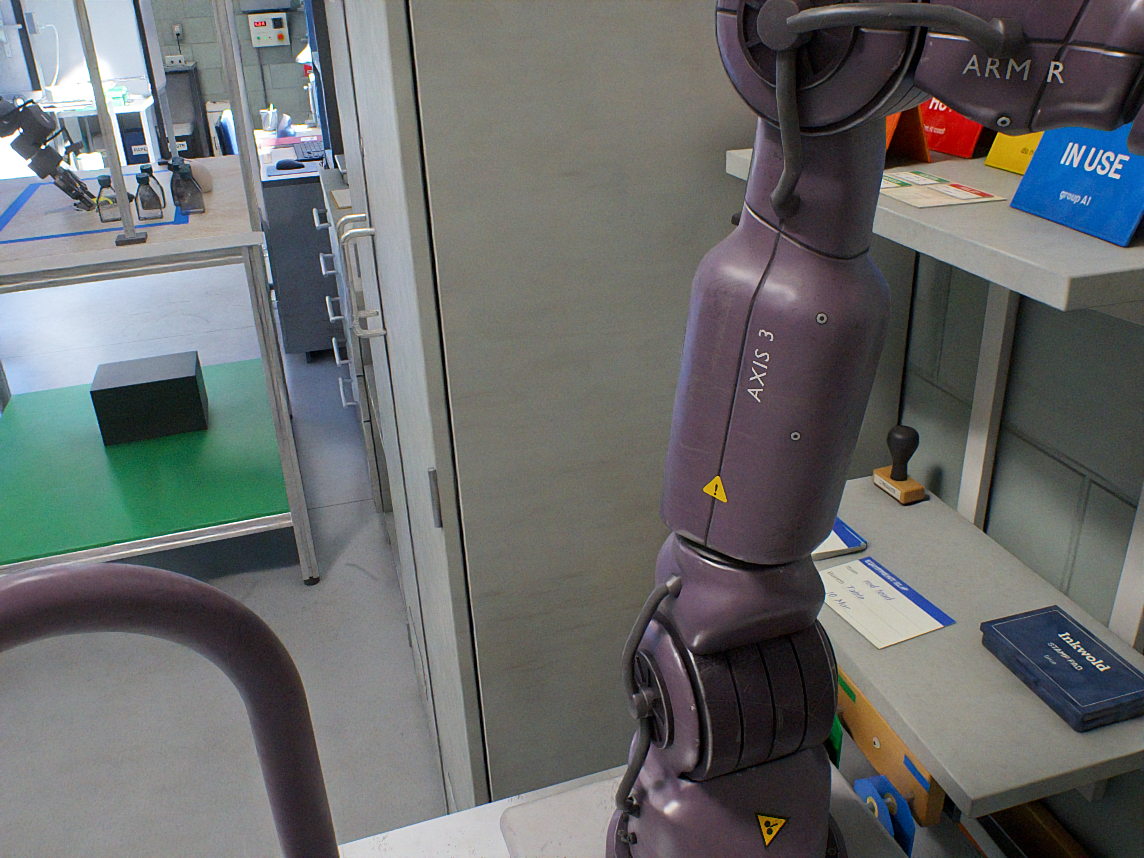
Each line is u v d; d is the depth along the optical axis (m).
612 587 0.979
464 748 1.048
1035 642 0.693
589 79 0.770
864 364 0.355
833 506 0.398
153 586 0.366
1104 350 0.719
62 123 5.442
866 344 0.349
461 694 0.985
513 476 0.896
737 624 0.412
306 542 2.434
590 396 0.885
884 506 0.912
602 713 1.043
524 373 0.858
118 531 2.305
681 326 0.881
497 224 0.797
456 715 1.086
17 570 2.232
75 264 1.997
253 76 8.212
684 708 0.431
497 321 0.831
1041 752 0.621
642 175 0.814
